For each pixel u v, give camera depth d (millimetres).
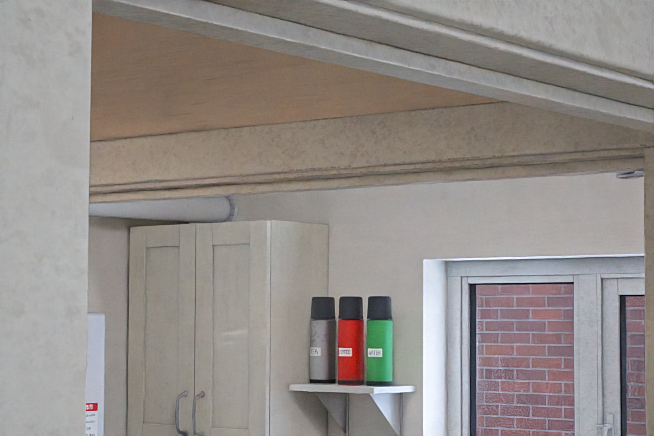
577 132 1679
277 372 4888
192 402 5028
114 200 2165
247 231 4924
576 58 1092
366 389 4720
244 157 1967
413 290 4903
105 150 2121
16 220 572
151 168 2066
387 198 4984
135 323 5204
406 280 4922
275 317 4890
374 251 5004
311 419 5013
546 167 1748
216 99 2023
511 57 1054
